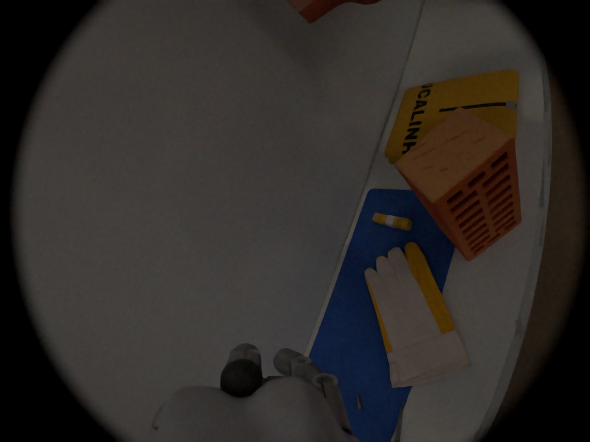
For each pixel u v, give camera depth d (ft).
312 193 1.922
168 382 1.333
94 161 1.040
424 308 1.485
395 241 1.882
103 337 1.109
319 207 1.986
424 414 1.287
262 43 1.521
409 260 1.680
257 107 1.550
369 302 1.820
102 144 1.053
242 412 0.273
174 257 1.316
